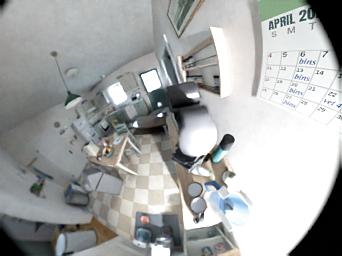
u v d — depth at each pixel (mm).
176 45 493
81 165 1340
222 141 227
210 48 190
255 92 81
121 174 1172
